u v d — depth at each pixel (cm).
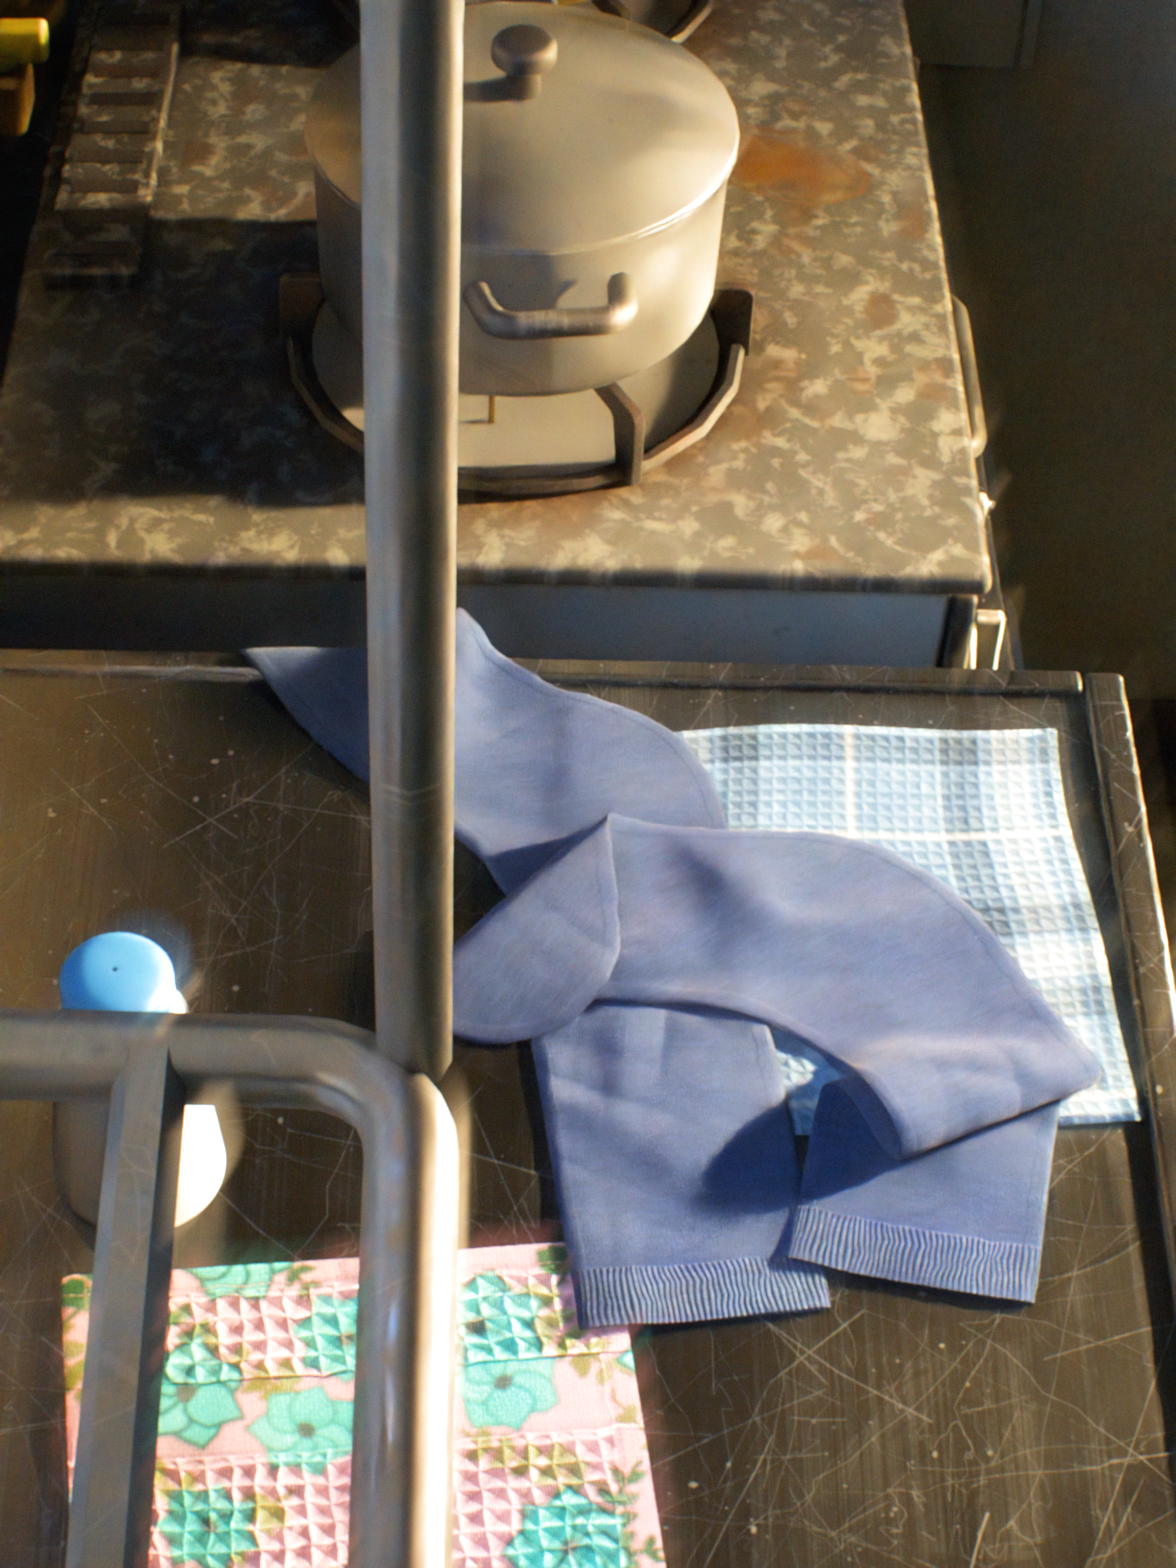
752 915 117.6
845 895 119.2
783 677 126.9
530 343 128.7
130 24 155.7
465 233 124.9
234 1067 32.5
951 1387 104.6
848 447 136.5
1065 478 215.3
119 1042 32.6
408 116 23.8
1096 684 127.4
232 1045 32.6
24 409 136.2
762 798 122.7
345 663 126.1
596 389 133.4
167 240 144.8
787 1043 114.4
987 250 200.7
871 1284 107.4
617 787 122.4
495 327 123.5
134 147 148.2
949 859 121.0
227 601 132.1
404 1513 28.8
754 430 137.0
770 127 153.0
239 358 139.0
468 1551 99.2
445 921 31.1
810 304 143.3
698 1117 111.5
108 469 133.6
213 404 136.8
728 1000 115.0
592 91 130.2
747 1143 111.0
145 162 147.4
